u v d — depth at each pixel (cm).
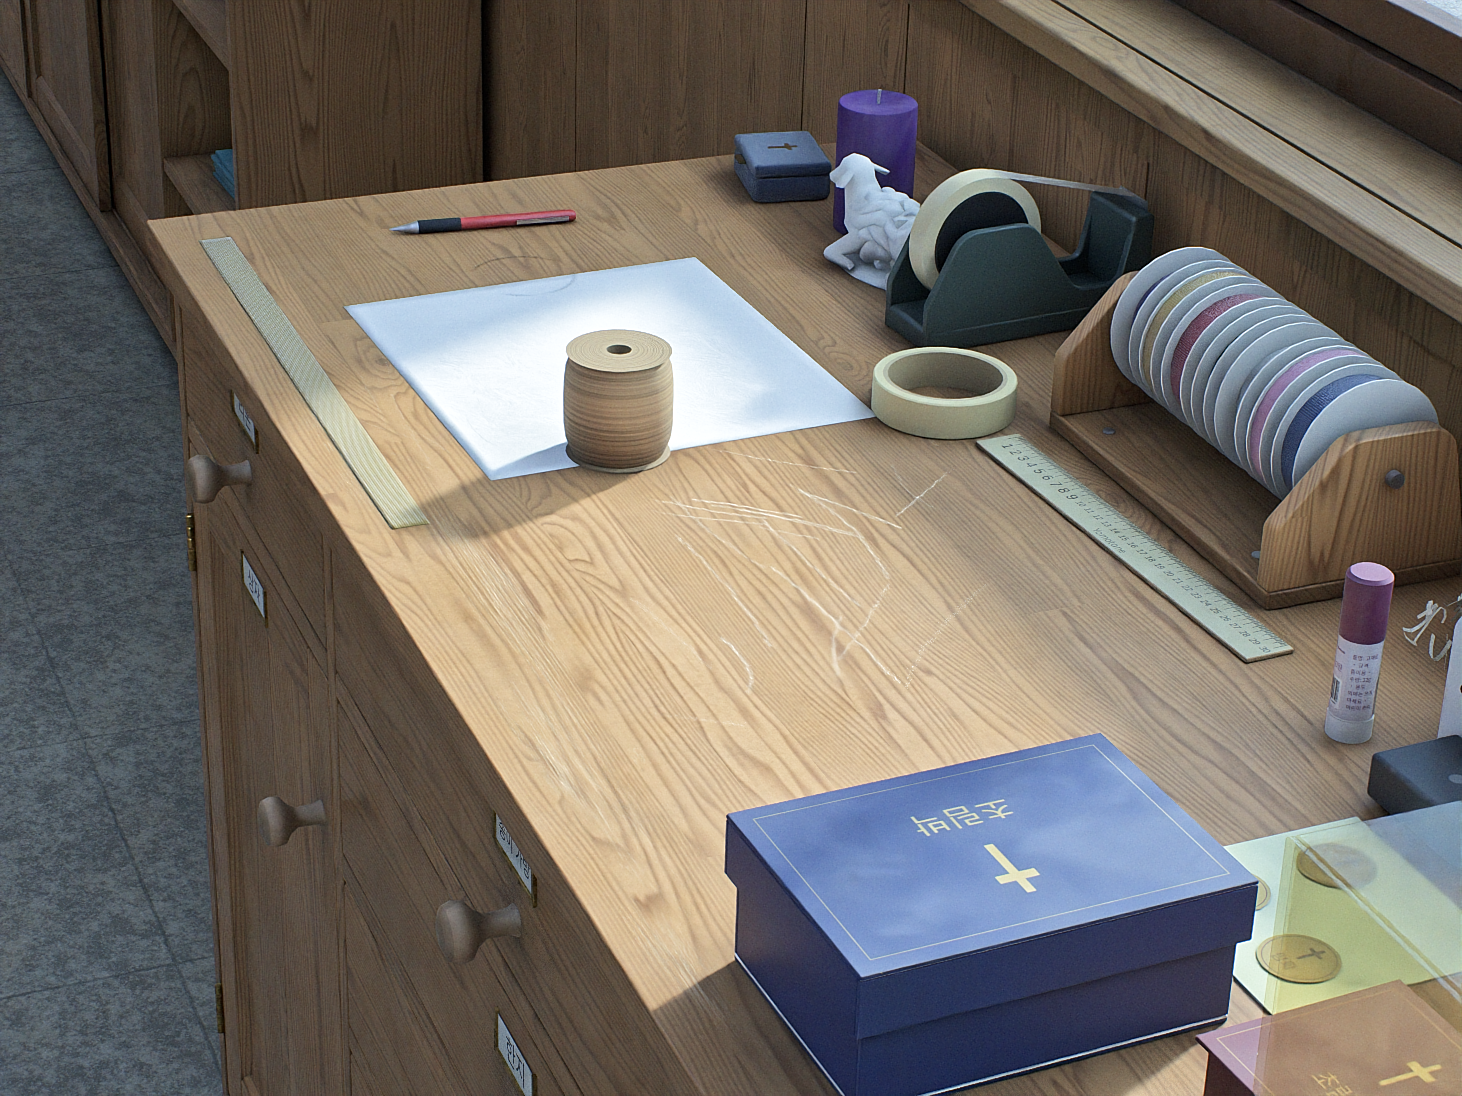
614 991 142.3
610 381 185.4
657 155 307.7
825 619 171.8
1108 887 133.5
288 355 203.1
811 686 164.9
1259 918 145.6
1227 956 136.3
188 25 384.3
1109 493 187.5
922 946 129.0
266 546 209.3
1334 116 200.8
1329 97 204.4
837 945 128.9
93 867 305.3
